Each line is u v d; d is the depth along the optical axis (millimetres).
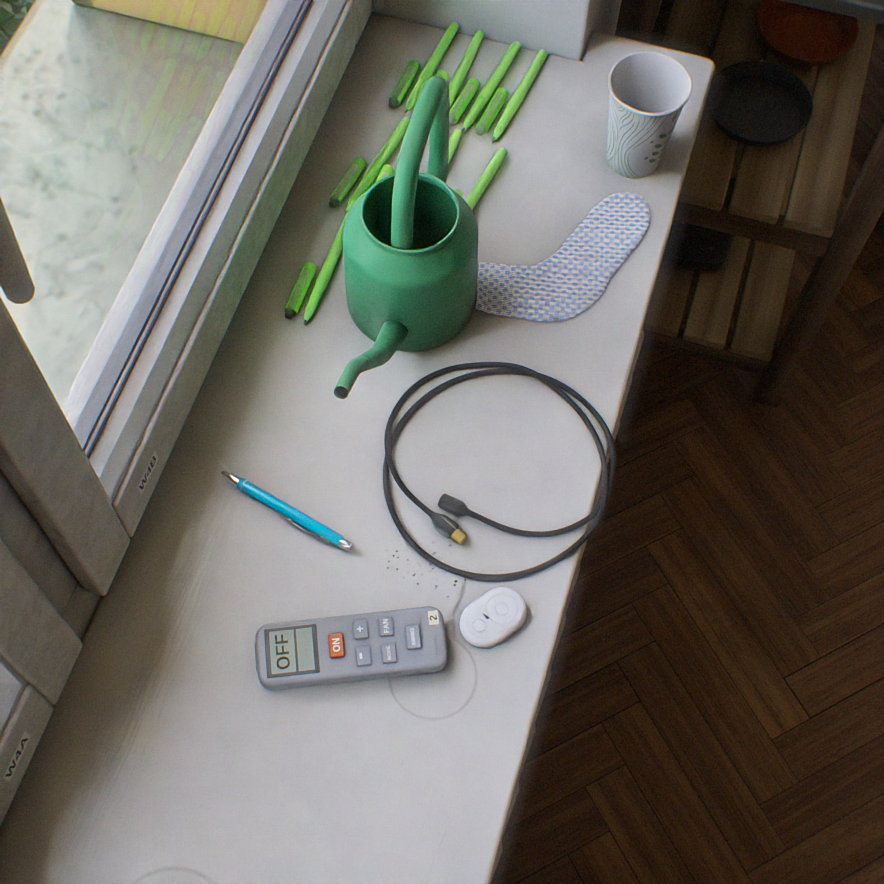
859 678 1882
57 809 974
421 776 989
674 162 1271
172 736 1001
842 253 1705
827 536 1986
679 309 2012
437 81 1050
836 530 1991
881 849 1770
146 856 959
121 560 1017
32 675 902
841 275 1745
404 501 1097
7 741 891
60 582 963
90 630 1040
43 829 967
